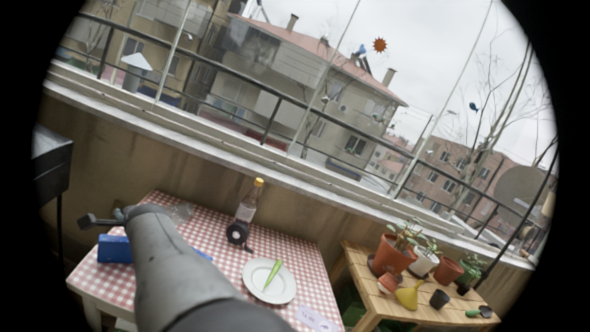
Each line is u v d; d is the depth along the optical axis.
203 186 0.976
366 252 1.092
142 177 0.934
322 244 1.138
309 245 1.052
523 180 1.944
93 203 0.943
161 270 0.172
